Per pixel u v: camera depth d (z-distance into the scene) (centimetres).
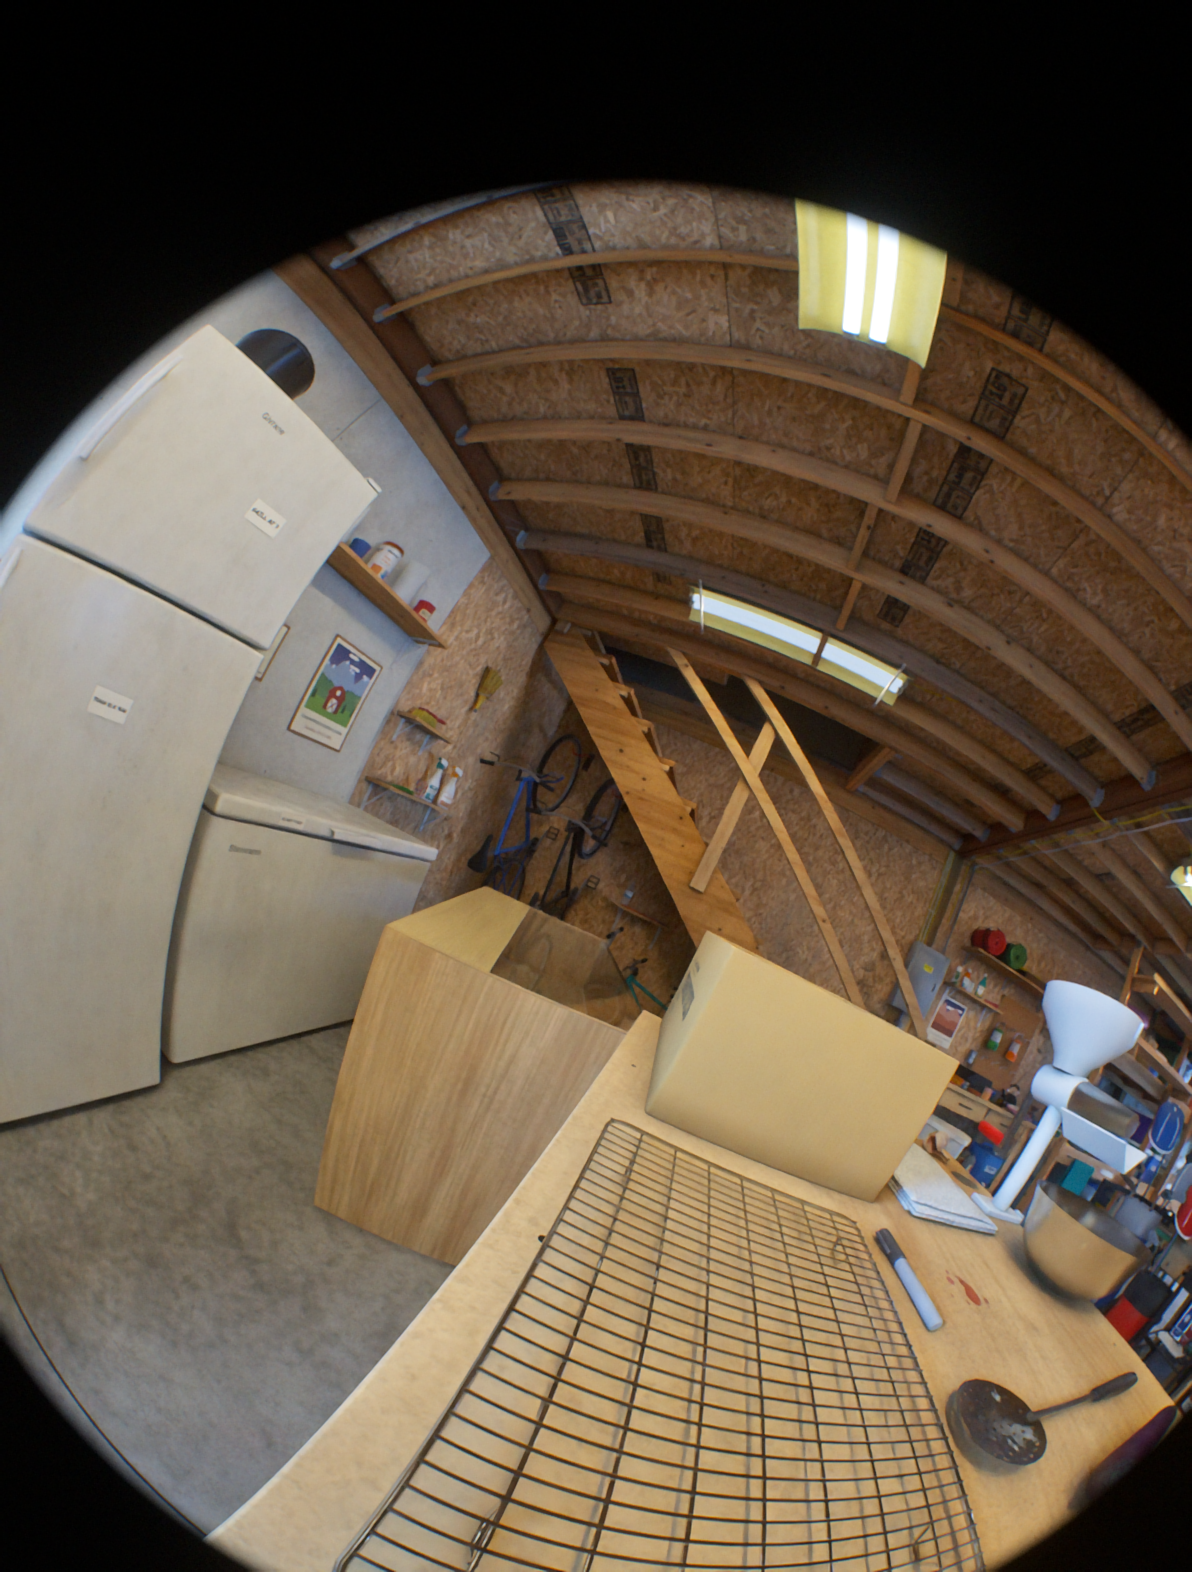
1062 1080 46.4
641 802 274.2
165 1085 81.8
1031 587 81.2
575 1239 22.9
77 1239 25.2
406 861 170.1
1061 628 93.5
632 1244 24.3
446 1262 92.4
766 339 47.8
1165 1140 72.3
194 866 82.2
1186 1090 162.9
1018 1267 31.2
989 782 226.0
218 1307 42.2
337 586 129.1
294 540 56.2
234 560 47.0
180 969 85.0
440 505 143.9
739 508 136.3
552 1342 14.9
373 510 117.7
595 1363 14.4
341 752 184.3
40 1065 36.7
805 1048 42.2
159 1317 29.0
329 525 60.9
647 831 273.6
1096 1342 13.5
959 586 113.9
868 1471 8.2
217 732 67.3
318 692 152.8
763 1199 35.8
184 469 21.7
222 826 84.7
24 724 20.8
